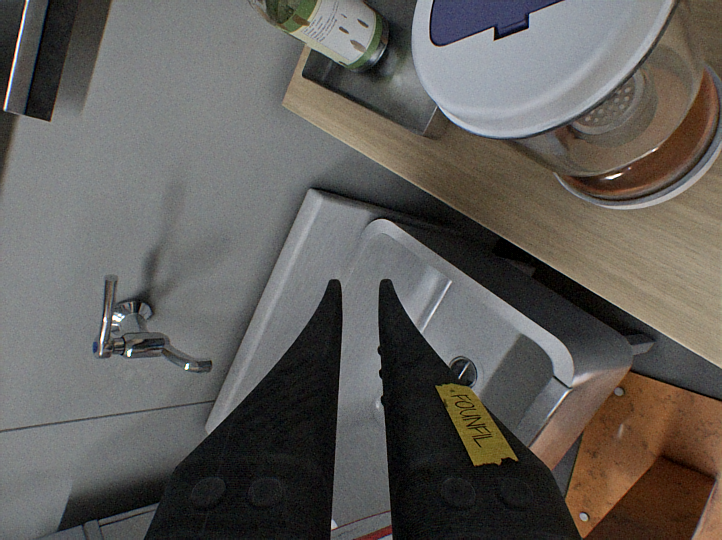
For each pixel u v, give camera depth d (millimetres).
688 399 967
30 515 737
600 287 330
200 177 609
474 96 186
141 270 628
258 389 82
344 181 769
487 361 947
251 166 647
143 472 846
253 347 789
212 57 539
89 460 752
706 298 289
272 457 67
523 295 706
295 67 609
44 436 674
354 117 509
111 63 482
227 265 713
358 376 1013
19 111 422
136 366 709
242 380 813
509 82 177
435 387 81
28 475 694
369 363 1013
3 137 459
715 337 285
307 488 64
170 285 669
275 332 799
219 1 513
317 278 791
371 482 917
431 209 959
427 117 441
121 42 477
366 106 479
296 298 786
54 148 491
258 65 577
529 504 59
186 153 581
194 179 605
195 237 652
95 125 503
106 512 843
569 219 348
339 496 848
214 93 562
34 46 404
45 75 423
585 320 748
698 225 294
